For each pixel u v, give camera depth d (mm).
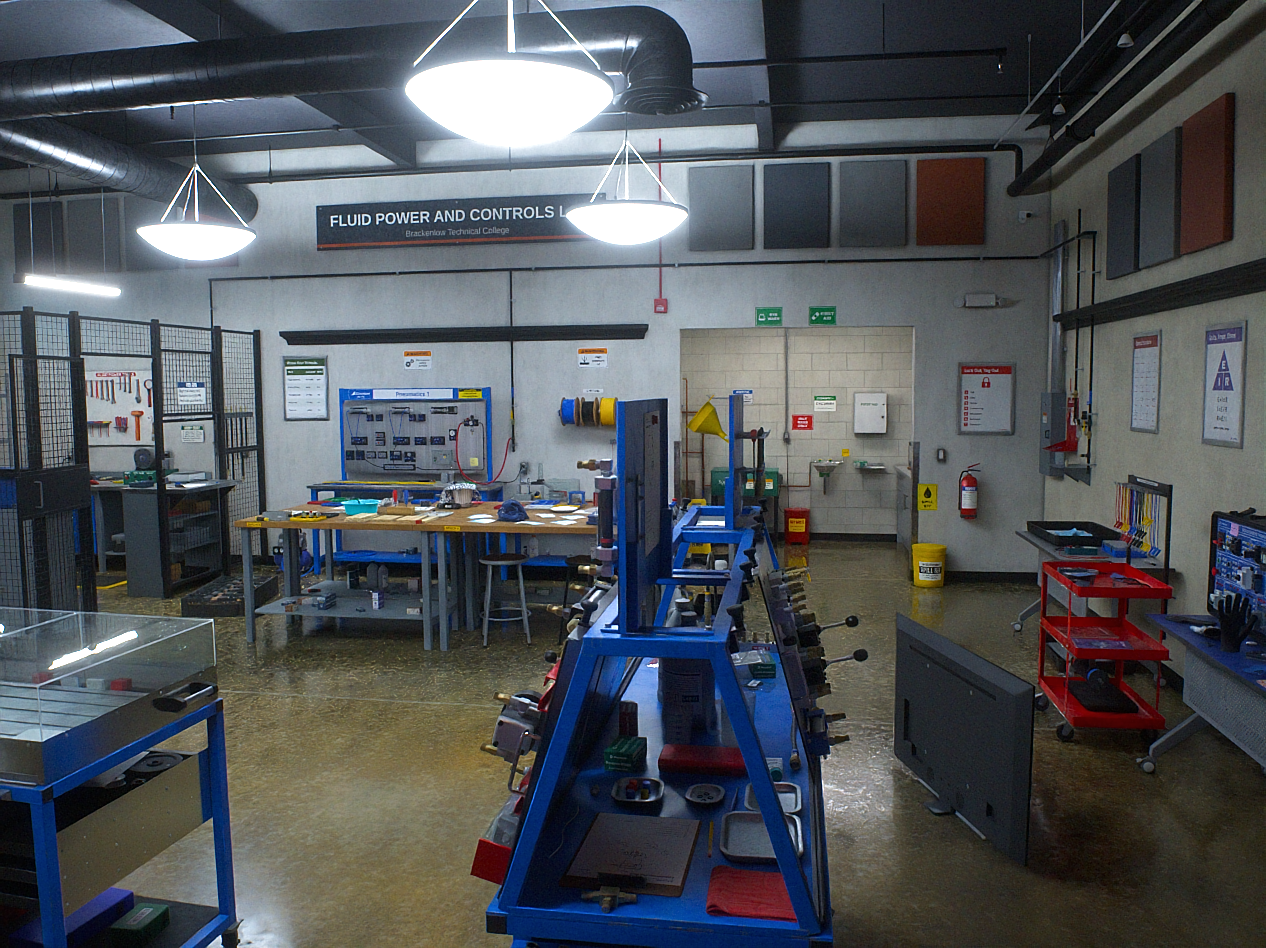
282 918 3331
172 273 10129
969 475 8915
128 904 3033
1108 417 7113
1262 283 4673
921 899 3440
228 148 9721
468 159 9524
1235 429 5010
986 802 3824
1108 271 6956
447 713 5507
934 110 8589
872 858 3755
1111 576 5147
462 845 3893
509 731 1745
